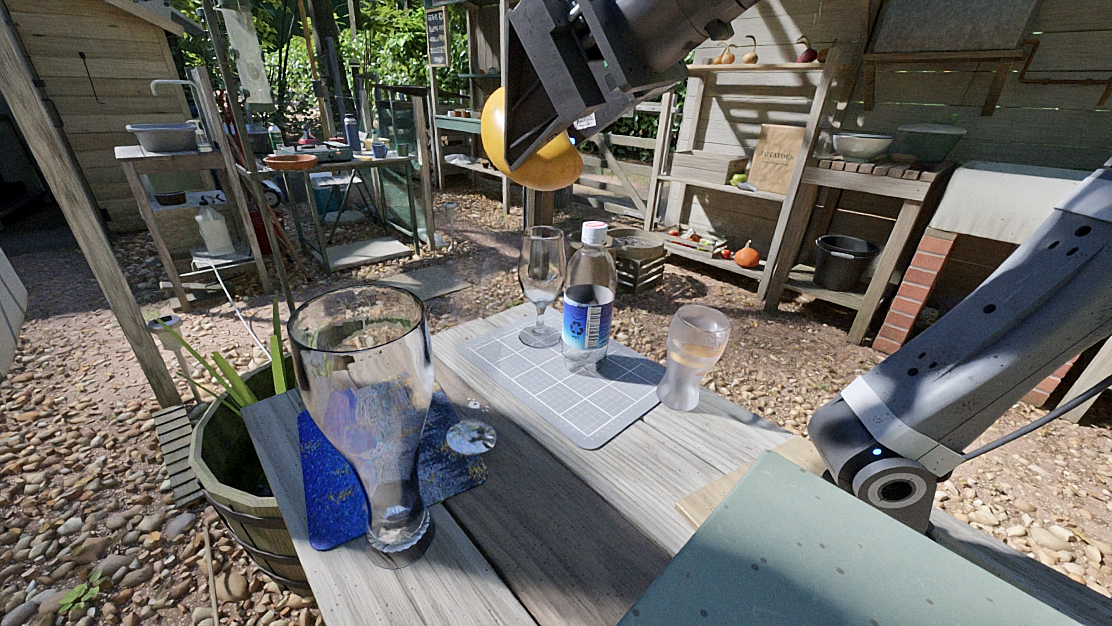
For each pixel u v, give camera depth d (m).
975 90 2.018
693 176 2.774
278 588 1.065
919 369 0.304
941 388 0.285
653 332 2.261
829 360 2.060
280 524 0.859
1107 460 1.530
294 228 3.705
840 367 2.009
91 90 3.038
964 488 1.403
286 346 2.060
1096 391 0.255
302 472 0.462
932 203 2.187
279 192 4.639
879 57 2.020
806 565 0.119
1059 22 1.789
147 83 3.210
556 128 0.259
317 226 2.612
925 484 0.302
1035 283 0.262
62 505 1.261
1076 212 0.257
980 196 1.703
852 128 2.402
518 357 0.666
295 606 1.037
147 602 1.040
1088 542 1.221
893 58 1.985
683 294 2.686
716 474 0.475
